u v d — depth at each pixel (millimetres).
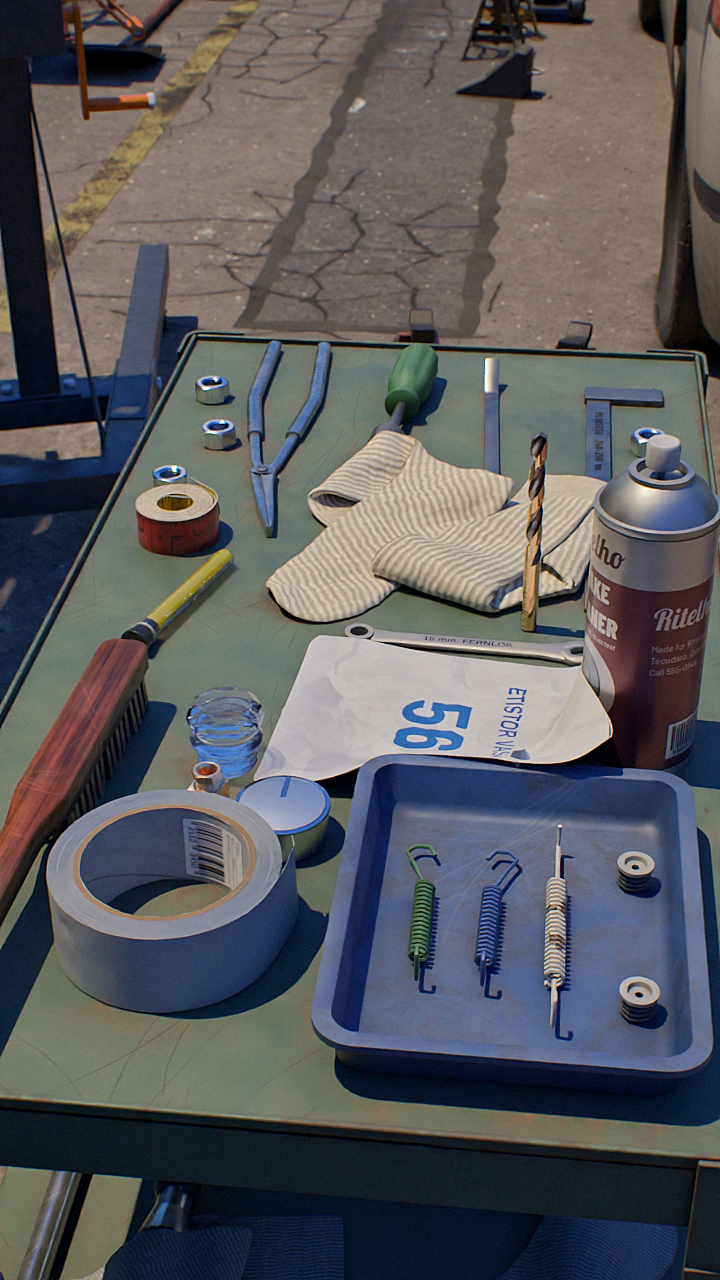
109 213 4056
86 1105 735
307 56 5331
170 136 4596
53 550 2676
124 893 858
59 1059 763
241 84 5049
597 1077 733
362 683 1015
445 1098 743
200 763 890
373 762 900
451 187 4216
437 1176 733
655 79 5084
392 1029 774
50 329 2760
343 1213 1024
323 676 1021
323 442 1296
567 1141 717
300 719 984
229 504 1211
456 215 4036
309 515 1197
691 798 874
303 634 1065
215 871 858
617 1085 736
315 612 1077
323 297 3590
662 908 841
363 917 830
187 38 5536
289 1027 780
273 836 825
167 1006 785
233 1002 793
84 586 1115
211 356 1436
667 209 3598
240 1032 777
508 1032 773
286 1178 745
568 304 3553
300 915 844
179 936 765
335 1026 738
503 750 951
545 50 5387
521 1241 1007
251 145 4523
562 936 812
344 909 802
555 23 5700
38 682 1020
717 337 2740
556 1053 725
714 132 2574
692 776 939
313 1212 1025
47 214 4051
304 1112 737
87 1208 1028
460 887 857
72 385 2844
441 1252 1000
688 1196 722
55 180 4272
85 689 938
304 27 5661
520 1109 738
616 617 891
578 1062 720
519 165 4367
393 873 866
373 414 1338
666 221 3602
